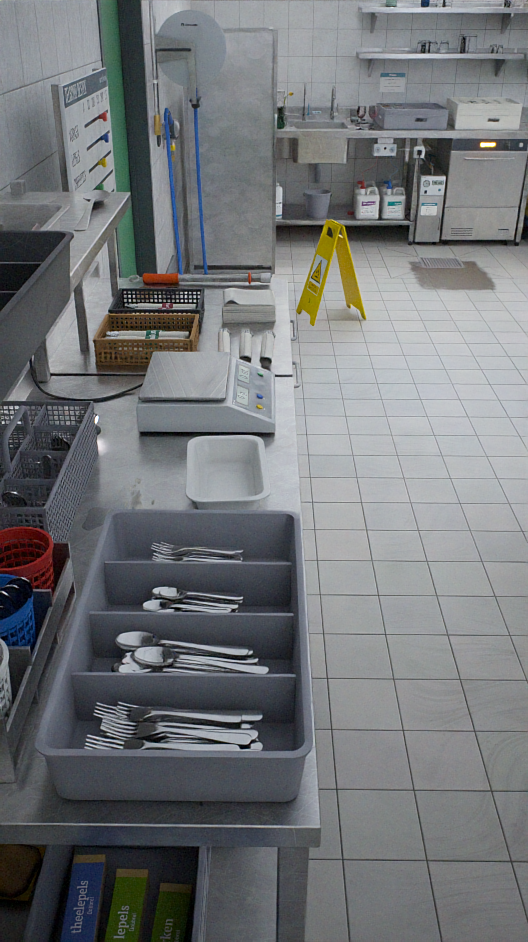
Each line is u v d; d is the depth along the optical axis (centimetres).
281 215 685.6
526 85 688.2
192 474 162.3
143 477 174.1
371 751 223.8
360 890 188.8
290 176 725.9
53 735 103.3
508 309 545.5
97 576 130.1
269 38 494.0
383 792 212.2
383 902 186.3
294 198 735.1
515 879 191.5
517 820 205.0
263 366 227.1
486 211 671.5
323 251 511.0
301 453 371.1
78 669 116.2
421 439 383.2
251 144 523.4
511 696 241.6
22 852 169.7
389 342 492.2
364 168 721.9
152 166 454.6
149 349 225.7
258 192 537.8
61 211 149.8
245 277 291.3
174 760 98.6
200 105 512.6
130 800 103.8
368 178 726.0
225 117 515.8
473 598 281.2
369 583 288.3
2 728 101.1
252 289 287.8
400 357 471.5
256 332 250.4
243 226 548.7
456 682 246.5
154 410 188.4
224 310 256.2
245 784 101.1
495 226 677.3
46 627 120.1
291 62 681.6
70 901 157.3
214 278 291.5
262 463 166.2
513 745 225.7
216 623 121.9
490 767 219.2
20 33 211.1
